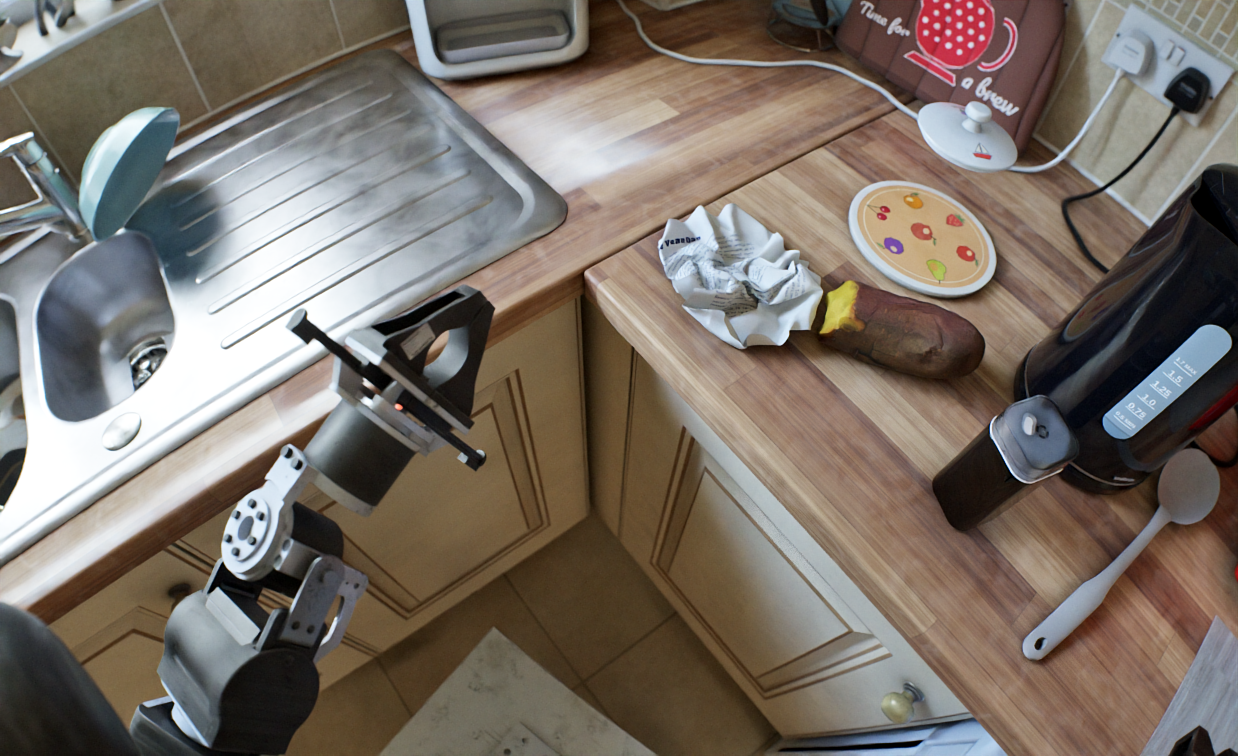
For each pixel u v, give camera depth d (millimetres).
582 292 628
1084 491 471
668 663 1248
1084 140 685
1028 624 415
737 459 608
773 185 665
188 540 548
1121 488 451
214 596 343
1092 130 667
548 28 795
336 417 354
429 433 387
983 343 493
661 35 844
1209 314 309
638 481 914
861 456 495
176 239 646
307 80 798
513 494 957
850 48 806
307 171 694
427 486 776
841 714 729
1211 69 488
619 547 1383
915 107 762
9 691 133
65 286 645
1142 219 663
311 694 331
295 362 542
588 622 1296
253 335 568
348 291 593
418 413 383
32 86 577
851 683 654
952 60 713
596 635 1281
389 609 980
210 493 483
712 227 599
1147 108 587
